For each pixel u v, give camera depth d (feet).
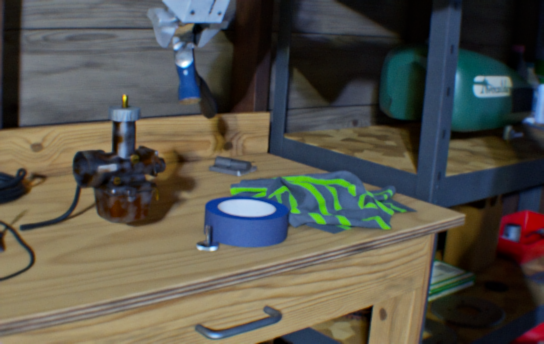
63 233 3.080
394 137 5.344
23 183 3.845
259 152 5.051
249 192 3.918
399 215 3.736
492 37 7.396
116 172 2.845
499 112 4.978
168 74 4.862
